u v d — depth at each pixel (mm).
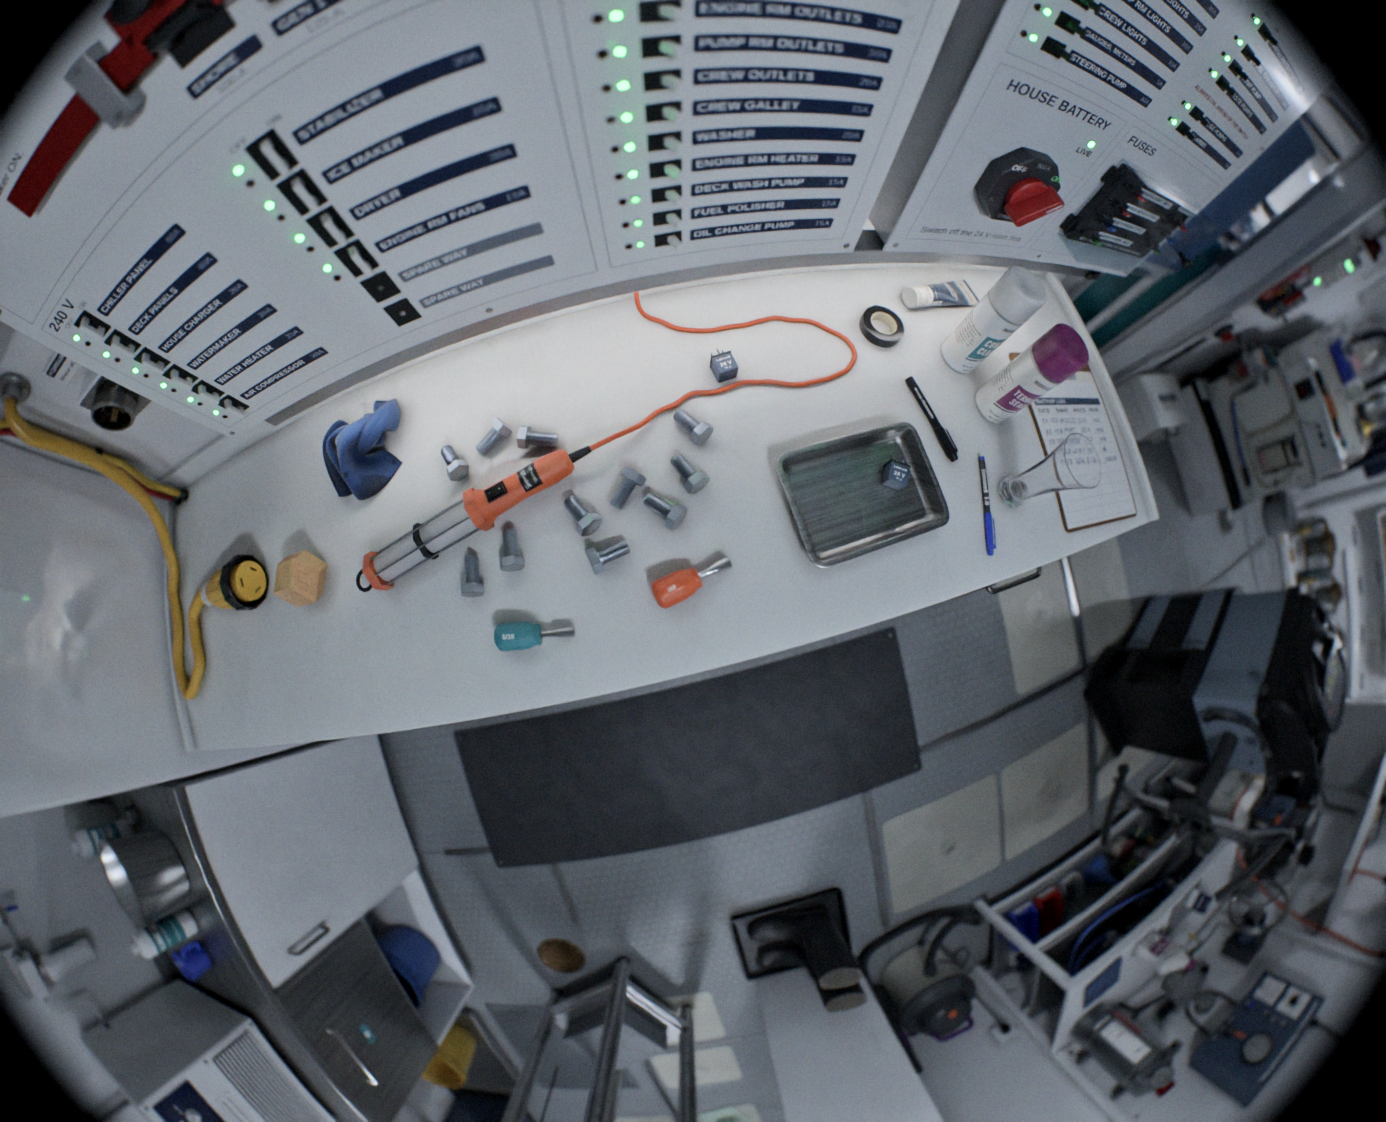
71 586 308
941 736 1352
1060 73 143
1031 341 611
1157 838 1231
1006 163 260
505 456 578
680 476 574
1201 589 1408
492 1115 935
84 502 347
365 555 520
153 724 446
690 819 1320
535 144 230
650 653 547
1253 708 603
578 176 272
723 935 1262
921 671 1381
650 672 544
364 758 1158
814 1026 902
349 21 81
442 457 579
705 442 580
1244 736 703
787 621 551
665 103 218
